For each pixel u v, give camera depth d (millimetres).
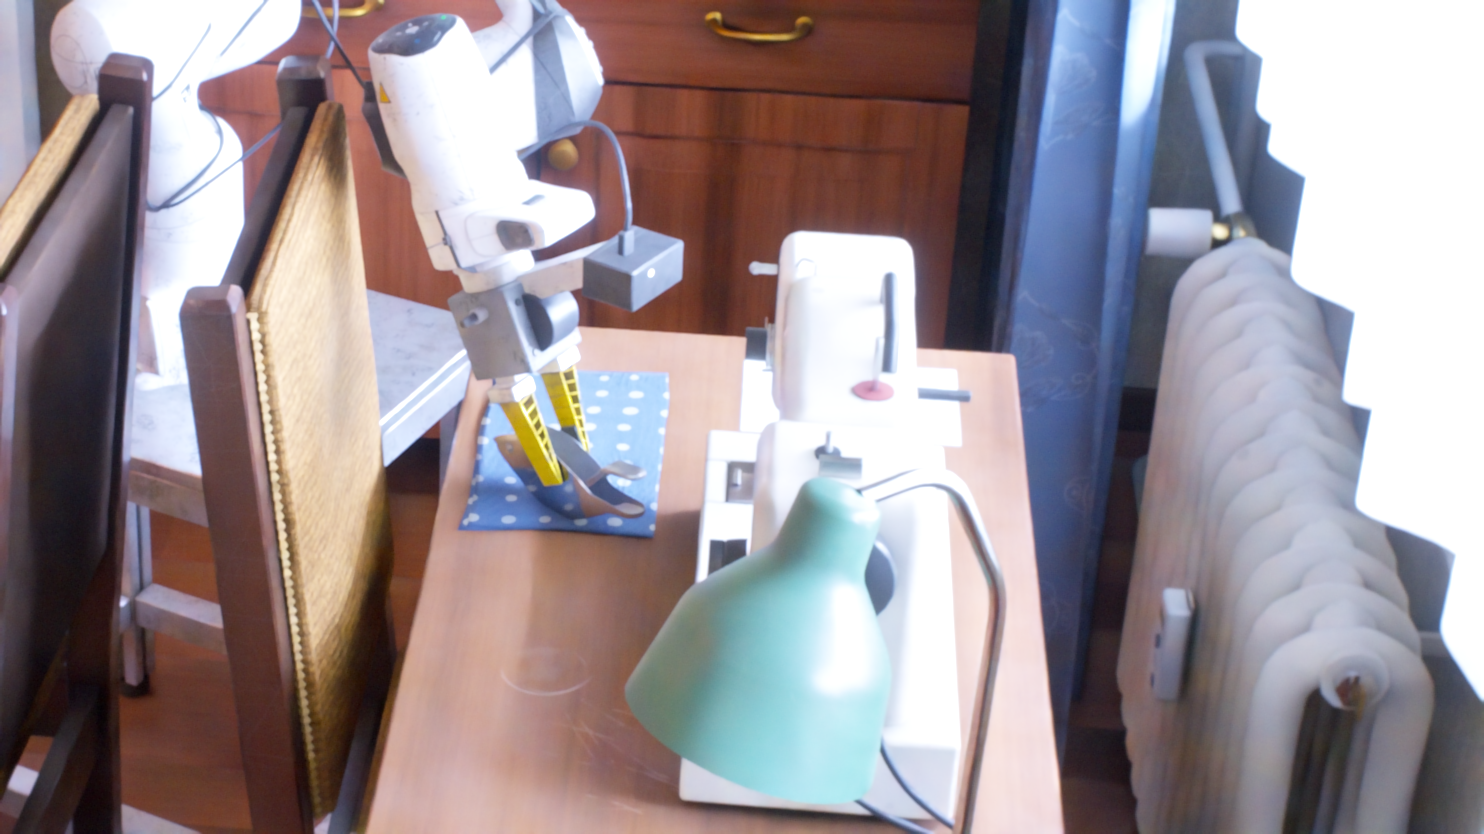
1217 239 2915
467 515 2302
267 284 2067
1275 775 2322
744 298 3455
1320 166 2597
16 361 2096
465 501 2321
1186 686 2657
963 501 1681
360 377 2340
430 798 1991
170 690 3378
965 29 3263
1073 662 3133
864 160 3359
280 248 2116
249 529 2084
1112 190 2924
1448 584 2446
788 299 2094
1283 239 3296
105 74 2350
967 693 2105
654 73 3329
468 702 2087
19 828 2466
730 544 1937
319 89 2352
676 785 2007
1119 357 3079
